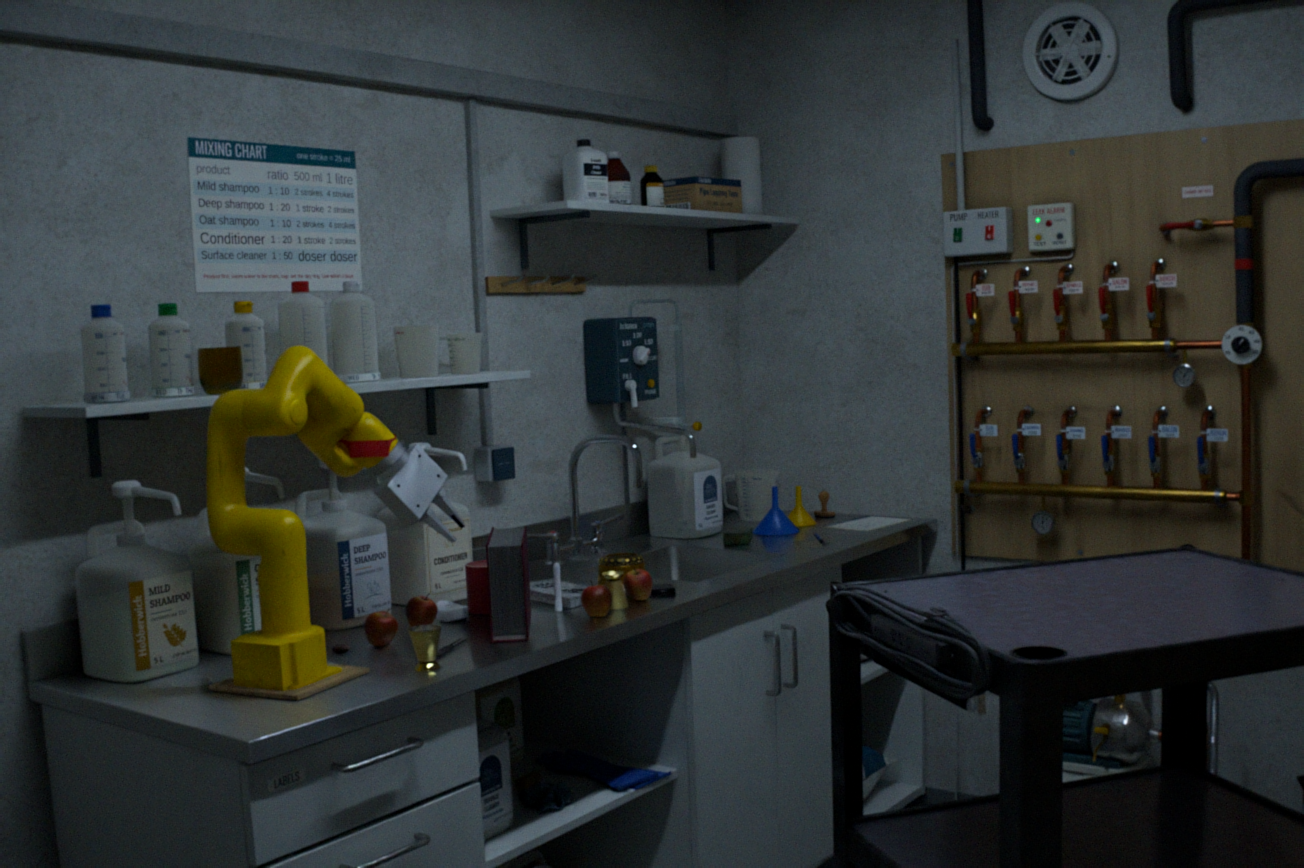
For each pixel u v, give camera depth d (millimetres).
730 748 2931
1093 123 3344
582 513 3461
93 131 2358
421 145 3002
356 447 2376
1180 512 3292
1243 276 3072
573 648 2459
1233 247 3153
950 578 2080
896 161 3685
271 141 2673
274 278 2686
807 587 3182
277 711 2041
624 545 3479
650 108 3613
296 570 2176
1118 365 3353
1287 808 2005
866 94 3719
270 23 2662
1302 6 3010
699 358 3887
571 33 3407
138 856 2124
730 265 4008
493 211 3175
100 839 2193
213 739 1940
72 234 2332
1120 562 2140
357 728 2050
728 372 4009
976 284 3497
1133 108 3279
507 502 3251
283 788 1969
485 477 3139
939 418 3684
